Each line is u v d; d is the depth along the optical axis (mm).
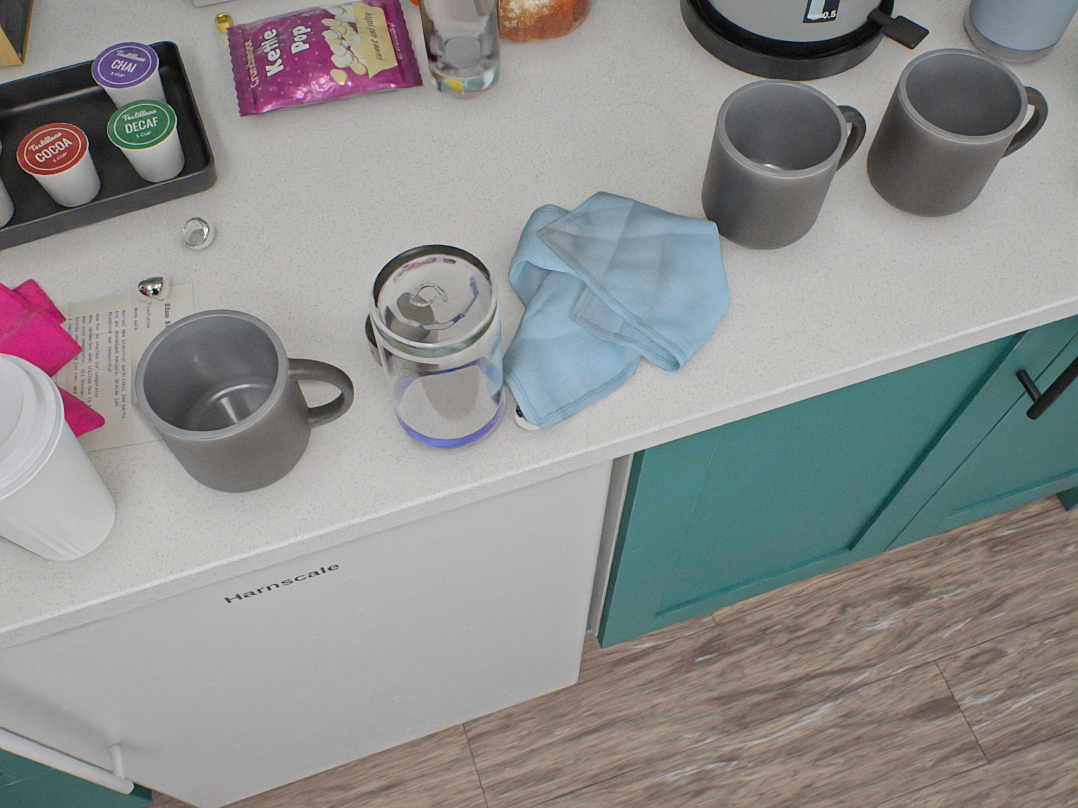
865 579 1585
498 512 800
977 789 1438
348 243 763
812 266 754
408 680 1141
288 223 772
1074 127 820
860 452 1040
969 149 700
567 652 1278
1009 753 1462
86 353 716
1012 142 772
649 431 690
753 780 1443
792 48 826
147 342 720
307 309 735
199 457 608
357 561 790
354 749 1349
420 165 799
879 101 833
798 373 710
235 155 804
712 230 737
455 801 1429
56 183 744
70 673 792
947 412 1023
